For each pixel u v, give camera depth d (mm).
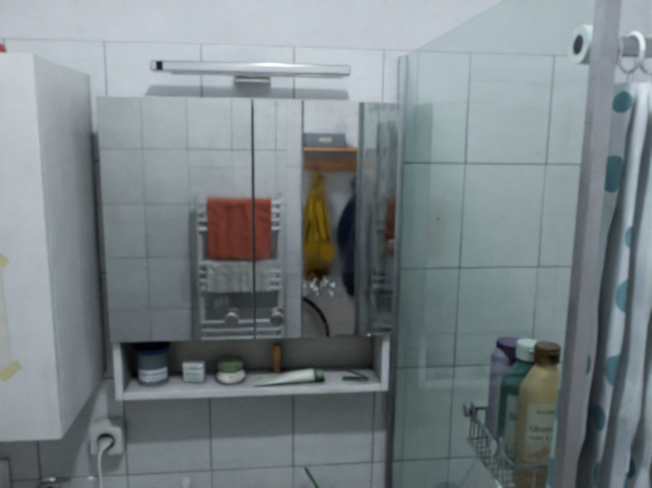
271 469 1440
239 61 1258
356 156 1180
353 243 1212
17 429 1021
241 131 1145
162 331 1198
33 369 1005
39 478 1375
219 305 1202
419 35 1297
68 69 1089
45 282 981
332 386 1284
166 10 1227
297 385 1285
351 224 1204
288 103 1145
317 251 1206
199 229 1170
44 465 1370
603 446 651
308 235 1198
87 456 1378
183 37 1241
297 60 1271
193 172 1148
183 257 1176
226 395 1259
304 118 1154
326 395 1421
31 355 1000
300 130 1157
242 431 1412
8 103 924
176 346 1343
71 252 1099
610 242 636
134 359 1337
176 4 1228
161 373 1267
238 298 1204
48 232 980
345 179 1186
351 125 1167
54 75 1014
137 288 1176
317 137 1164
